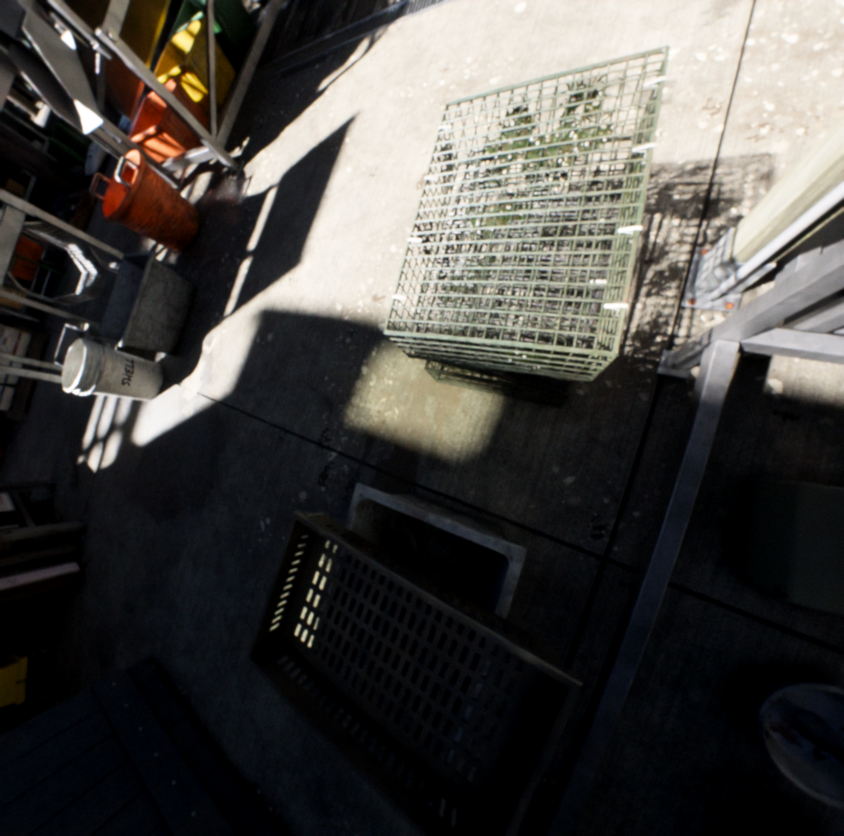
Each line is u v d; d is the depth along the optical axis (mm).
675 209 697
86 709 1040
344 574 648
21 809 756
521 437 785
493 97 967
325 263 1188
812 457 539
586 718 503
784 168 612
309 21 1563
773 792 491
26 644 1860
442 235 649
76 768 878
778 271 562
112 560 1602
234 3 1702
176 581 1320
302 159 1368
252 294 1366
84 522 1818
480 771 454
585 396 733
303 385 1139
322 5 1528
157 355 1683
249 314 1352
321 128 1344
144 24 1422
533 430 775
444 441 873
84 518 1824
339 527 621
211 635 1176
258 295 1345
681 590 604
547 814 504
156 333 1471
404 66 1174
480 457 823
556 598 696
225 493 1249
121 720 1034
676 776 552
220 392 1361
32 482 2043
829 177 365
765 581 493
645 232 720
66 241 1496
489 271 603
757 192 629
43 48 1012
